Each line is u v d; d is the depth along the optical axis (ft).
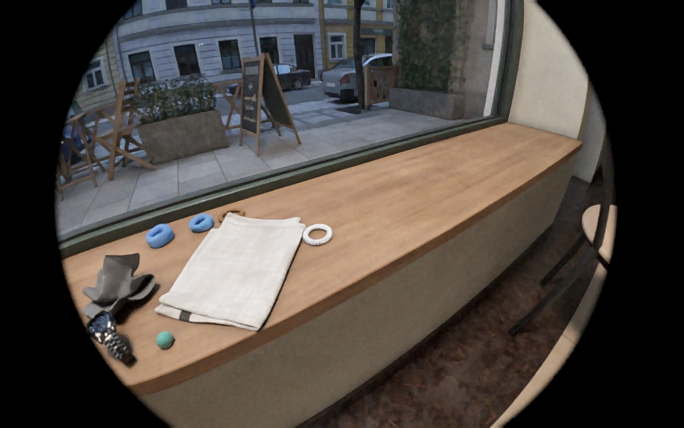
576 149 2.585
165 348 0.848
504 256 2.809
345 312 1.395
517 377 2.142
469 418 1.901
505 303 2.948
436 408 2.036
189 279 1.138
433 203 1.666
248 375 1.183
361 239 1.381
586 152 5.420
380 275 1.225
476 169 2.106
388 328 1.818
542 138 2.834
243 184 1.892
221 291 1.072
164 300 0.999
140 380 0.730
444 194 1.762
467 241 1.927
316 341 1.368
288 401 1.528
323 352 1.465
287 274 1.185
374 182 1.990
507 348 2.441
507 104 3.378
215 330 0.932
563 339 2.364
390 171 2.159
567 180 3.335
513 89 3.315
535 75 3.013
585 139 5.350
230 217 1.564
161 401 0.946
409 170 2.155
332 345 1.484
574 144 2.638
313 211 1.662
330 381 1.712
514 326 2.516
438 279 1.928
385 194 1.810
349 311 1.413
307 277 1.162
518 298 2.985
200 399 1.074
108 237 1.446
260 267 1.192
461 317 2.760
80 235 1.385
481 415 1.900
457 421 1.900
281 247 1.298
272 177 1.989
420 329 2.233
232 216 1.575
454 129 2.946
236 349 0.908
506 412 1.855
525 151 2.450
